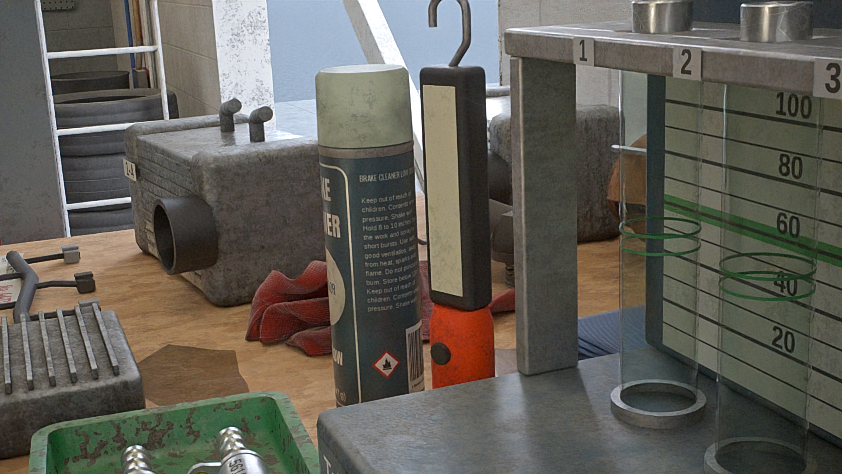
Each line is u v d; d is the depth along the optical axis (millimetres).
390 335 731
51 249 1283
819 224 427
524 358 525
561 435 461
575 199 515
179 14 4817
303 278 903
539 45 465
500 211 1034
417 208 1409
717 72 353
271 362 880
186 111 4993
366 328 728
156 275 1151
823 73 307
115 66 7531
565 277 522
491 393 509
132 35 6523
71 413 730
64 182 4225
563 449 448
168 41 5222
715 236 492
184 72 4899
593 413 482
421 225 1316
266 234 1023
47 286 1094
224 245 1005
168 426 716
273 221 1024
